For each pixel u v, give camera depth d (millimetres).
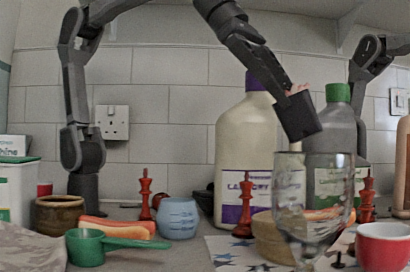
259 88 595
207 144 874
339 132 667
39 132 821
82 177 634
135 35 861
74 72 661
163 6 869
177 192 865
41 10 827
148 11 864
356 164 675
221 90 878
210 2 500
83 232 415
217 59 876
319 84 910
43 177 822
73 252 370
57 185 827
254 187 576
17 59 811
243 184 536
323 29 923
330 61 914
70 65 660
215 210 602
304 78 905
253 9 898
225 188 583
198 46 871
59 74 827
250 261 420
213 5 498
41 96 821
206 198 684
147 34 864
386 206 771
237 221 577
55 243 428
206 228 603
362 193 418
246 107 590
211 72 874
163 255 442
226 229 584
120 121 814
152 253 448
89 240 371
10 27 774
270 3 849
